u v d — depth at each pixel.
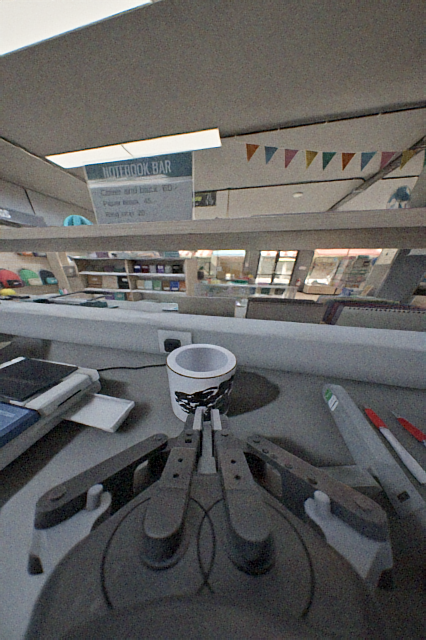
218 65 1.259
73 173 2.751
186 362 0.295
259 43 1.133
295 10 0.987
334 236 0.240
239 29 1.068
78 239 0.298
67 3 0.967
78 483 0.070
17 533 0.147
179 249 0.438
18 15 1.016
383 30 1.064
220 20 1.031
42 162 2.470
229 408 0.282
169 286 2.401
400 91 1.424
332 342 0.327
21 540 0.143
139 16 1.019
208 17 1.019
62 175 2.816
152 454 0.092
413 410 0.283
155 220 0.347
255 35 1.095
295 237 0.252
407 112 1.612
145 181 0.318
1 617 0.112
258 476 0.093
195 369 0.312
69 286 3.881
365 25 1.043
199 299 0.601
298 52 1.178
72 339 0.505
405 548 0.142
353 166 2.463
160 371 0.379
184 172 0.300
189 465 0.076
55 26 1.060
